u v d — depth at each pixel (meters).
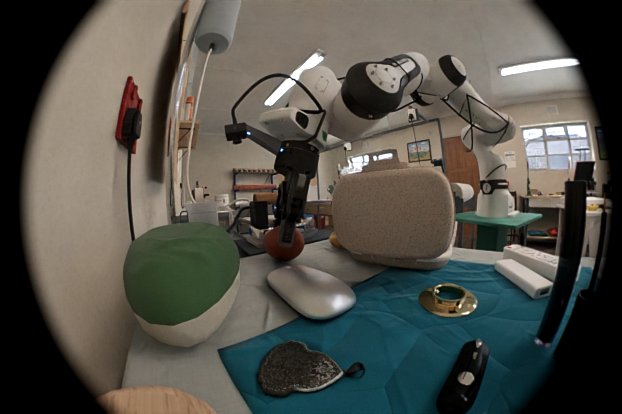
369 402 0.060
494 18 0.738
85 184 0.114
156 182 0.567
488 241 0.526
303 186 0.255
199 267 0.102
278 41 1.520
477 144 0.553
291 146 0.290
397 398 0.058
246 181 4.456
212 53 0.425
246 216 4.297
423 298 0.148
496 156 0.494
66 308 0.052
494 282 0.140
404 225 0.200
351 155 5.480
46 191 0.051
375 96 0.241
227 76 1.998
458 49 1.360
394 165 0.209
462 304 0.121
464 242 2.774
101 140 0.145
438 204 0.174
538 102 1.581
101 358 0.068
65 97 0.056
